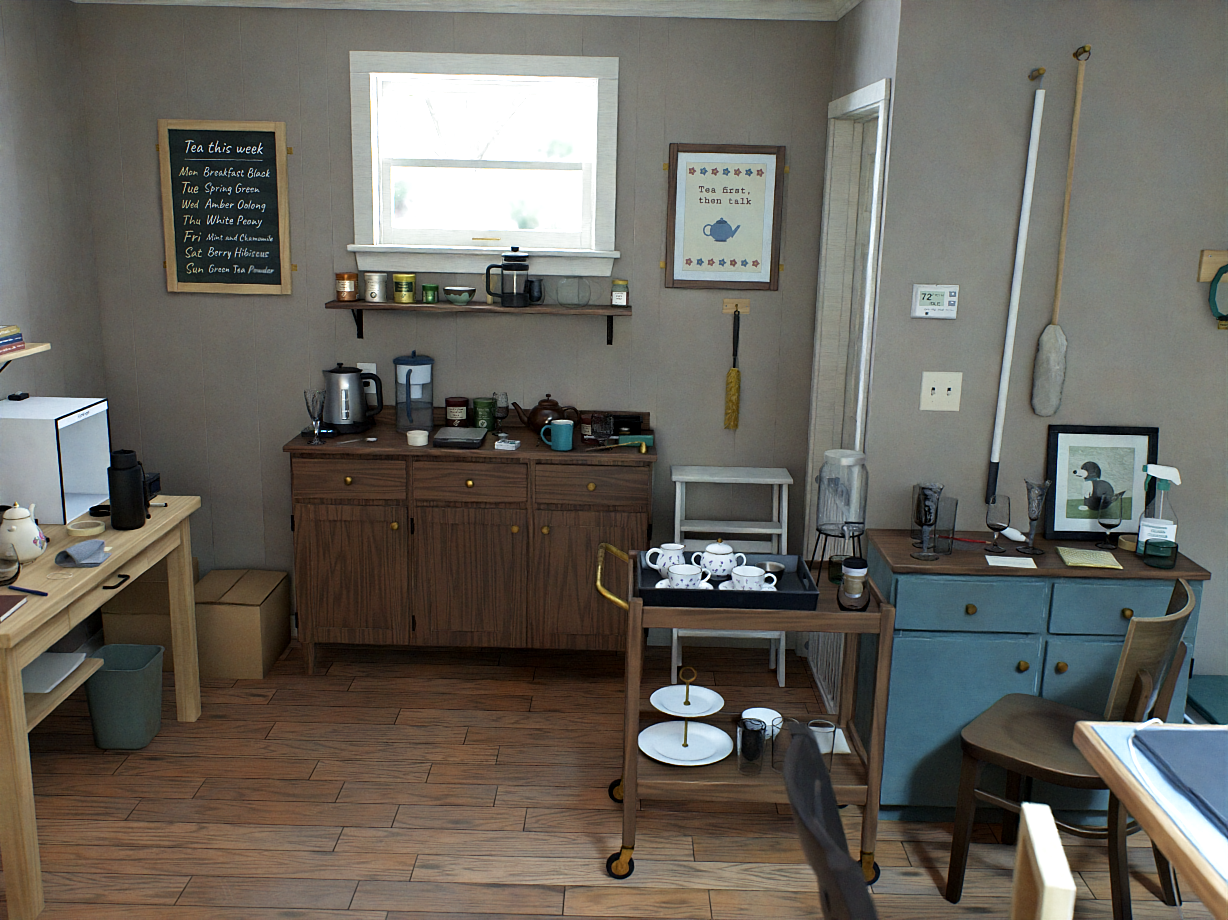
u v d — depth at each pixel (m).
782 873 3.070
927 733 3.218
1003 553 3.229
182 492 4.477
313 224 4.242
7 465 3.379
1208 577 3.106
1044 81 3.156
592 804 3.392
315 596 4.120
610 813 3.345
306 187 4.212
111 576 3.198
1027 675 3.176
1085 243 3.253
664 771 3.046
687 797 2.958
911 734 3.219
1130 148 3.194
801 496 4.460
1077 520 3.374
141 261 4.277
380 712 3.949
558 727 3.871
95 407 3.594
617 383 4.366
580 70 4.095
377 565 4.092
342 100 4.142
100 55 4.114
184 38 4.099
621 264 4.265
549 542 4.059
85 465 3.724
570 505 4.048
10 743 2.688
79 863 3.038
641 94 4.129
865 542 3.457
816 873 1.454
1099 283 3.278
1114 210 3.232
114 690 3.585
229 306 4.312
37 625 2.720
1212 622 3.505
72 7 4.049
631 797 2.959
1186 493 3.414
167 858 3.070
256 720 3.868
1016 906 1.605
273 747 3.686
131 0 4.067
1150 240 3.250
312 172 4.200
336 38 4.095
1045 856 1.472
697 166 4.172
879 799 3.271
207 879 2.982
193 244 4.250
